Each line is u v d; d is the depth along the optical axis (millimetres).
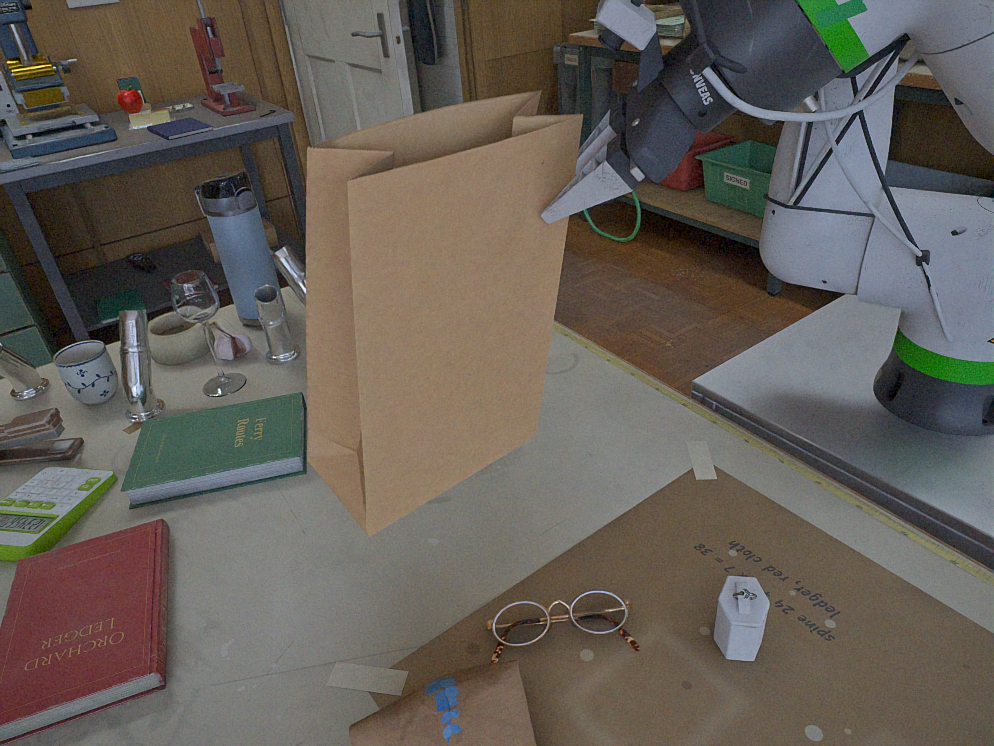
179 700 633
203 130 2303
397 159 486
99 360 1021
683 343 2520
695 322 2638
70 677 631
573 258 3198
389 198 426
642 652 638
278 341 1092
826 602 669
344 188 449
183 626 701
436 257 481
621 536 757
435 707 540
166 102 2782
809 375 953
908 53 2107
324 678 641
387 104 2527
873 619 649
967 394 810
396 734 532
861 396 906
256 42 2922
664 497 801
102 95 2692
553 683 619
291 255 1142
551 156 504
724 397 927
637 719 586
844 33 394
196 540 800
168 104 2746
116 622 678
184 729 609
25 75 2185
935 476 776
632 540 751
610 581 708
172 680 650
